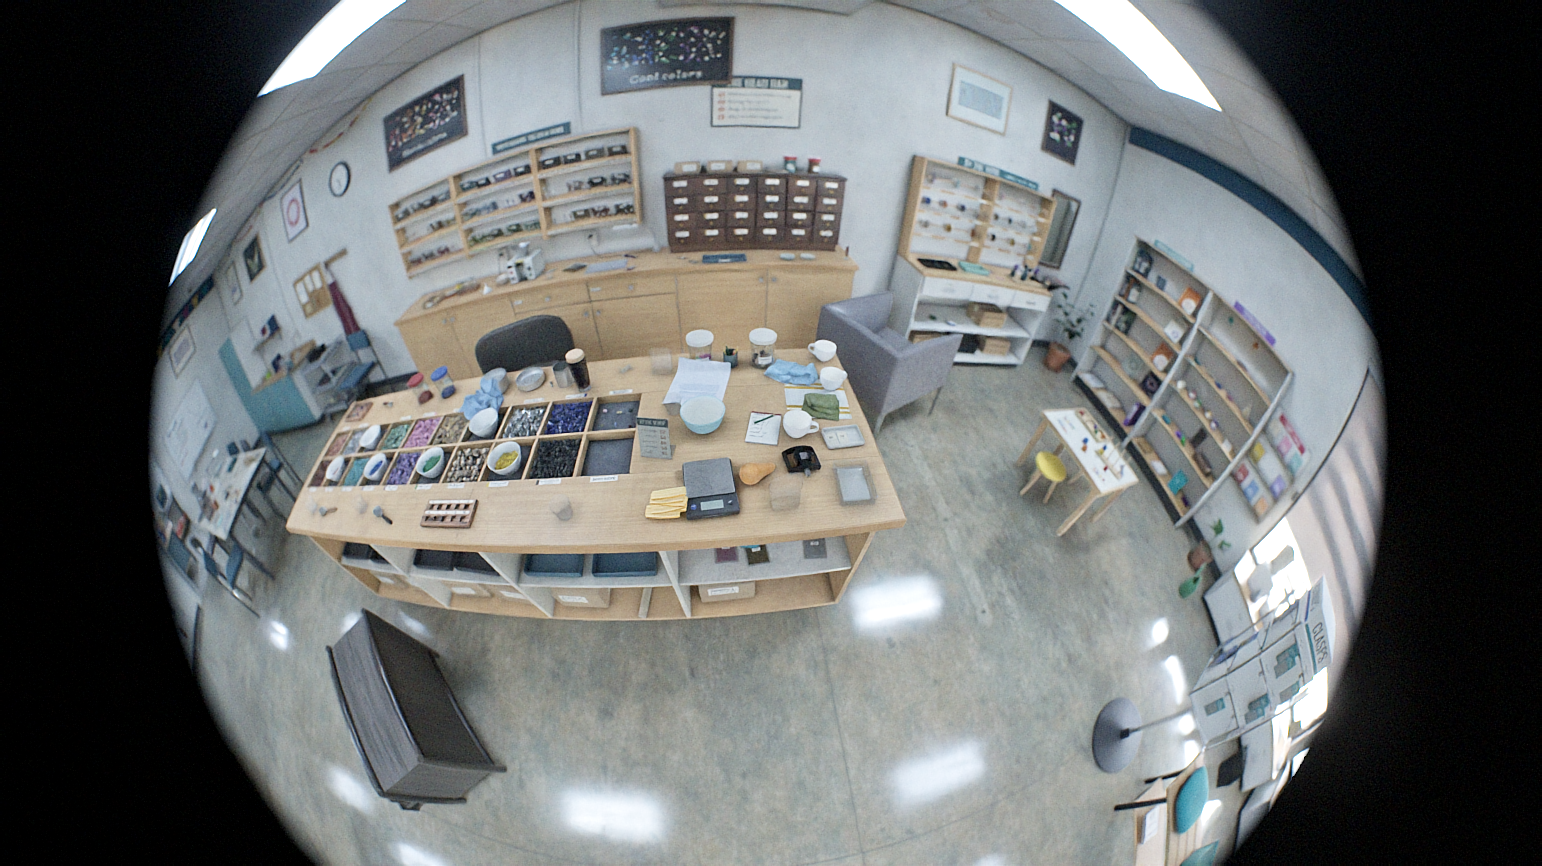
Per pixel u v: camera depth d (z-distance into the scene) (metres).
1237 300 1.243
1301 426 0.708
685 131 2.048
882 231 2.778
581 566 1.335
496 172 1.809
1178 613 1.502
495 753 1.078
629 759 1.208
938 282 2.617
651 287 2.445
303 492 0.905
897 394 2.243
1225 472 1.483
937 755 1.239
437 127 1.413
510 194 2.058
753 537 1.032
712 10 1.362
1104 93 1.341
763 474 1.138
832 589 1.714
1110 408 2.872
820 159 2.194
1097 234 2.708
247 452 1.209
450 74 1.130
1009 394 3.079
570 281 2.273
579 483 1.121
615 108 1.816
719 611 1.628
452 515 0.968
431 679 1.100
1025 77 1.632
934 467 2.435
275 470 1.387
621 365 1.554
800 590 1.716
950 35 1.473
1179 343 2.036
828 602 1.677
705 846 0.957
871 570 1.921
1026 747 1.187
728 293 2.568
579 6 1.111
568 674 1.441
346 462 1.117
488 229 2.129
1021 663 1.509
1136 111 1.251
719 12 1.381
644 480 1.145
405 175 1.574
